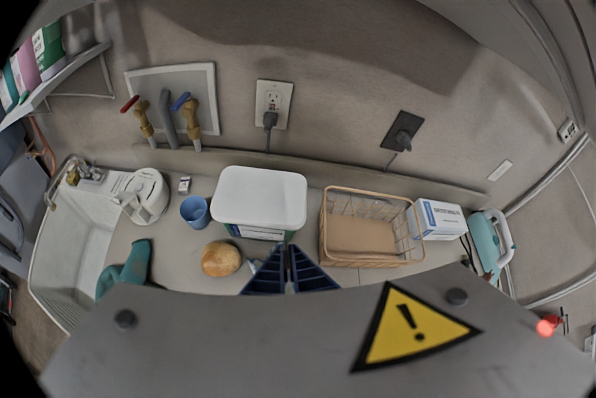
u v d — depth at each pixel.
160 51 0.226
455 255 0.510
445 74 0.290
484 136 0.406
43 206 0.312
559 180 0.428
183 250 0.356
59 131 0.251
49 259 0.211
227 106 0.361
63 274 0.279
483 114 0.350
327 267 0.417
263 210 0.329
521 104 0.292
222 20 0.212
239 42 0.253
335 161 0.511
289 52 0.279
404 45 0.257
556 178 0.447
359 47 0.270
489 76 0.264
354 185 0.526
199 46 0.243
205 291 0.324
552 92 0.096
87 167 0.340
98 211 0.458
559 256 0.379
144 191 0.341
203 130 0.392
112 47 0.168
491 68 0.247
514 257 0.661
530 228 0.592
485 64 0.245
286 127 0.418
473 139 0.421
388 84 0.327
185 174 0.461
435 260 0.485
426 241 0.516
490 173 0.537
